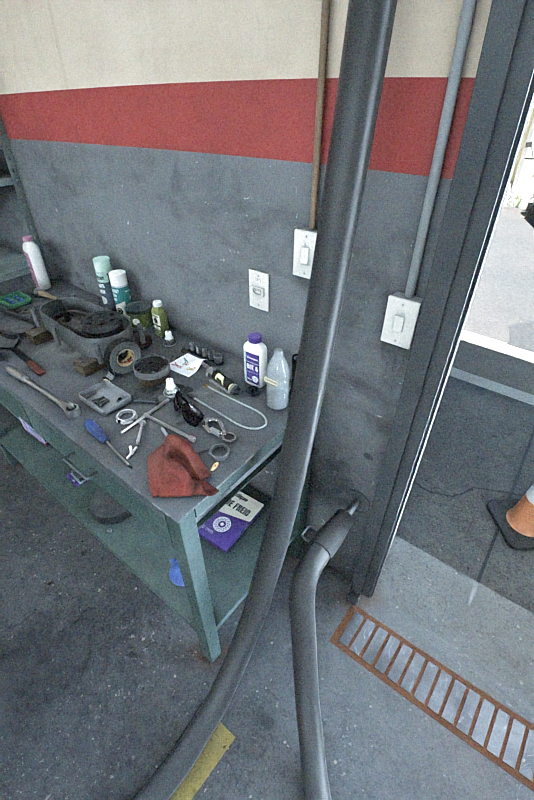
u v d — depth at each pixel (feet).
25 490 6.712
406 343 3.069
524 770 3.816
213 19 2.888
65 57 4.030
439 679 4.498
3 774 3.800
